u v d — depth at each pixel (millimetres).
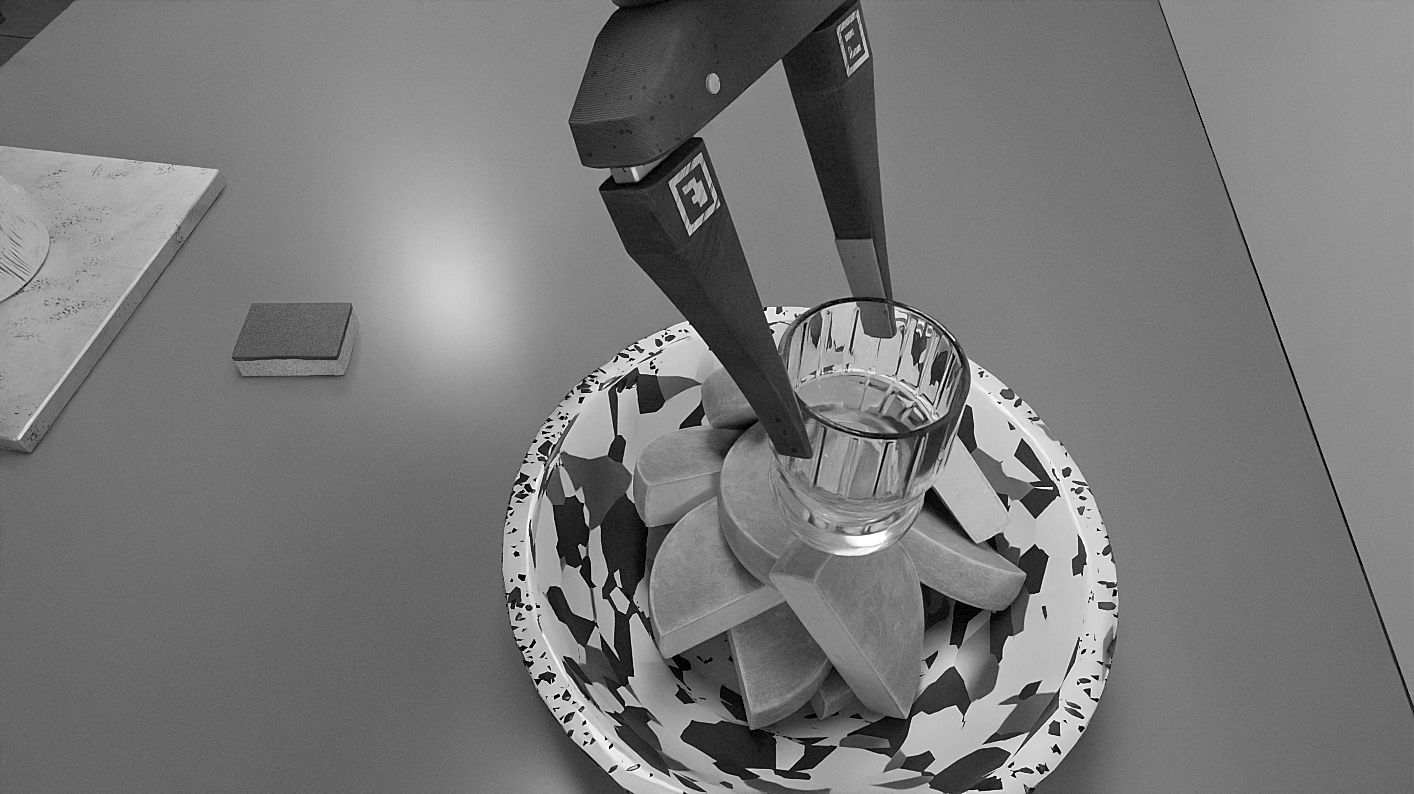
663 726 493
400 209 811
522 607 473
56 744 517
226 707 532
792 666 490
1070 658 468
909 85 955
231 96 911
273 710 532
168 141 863
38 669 543
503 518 616
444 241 786
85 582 579
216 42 971
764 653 495
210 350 702
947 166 871
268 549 597
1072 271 784
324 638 560
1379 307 625
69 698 533
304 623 566
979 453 582
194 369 690
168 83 922
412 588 582
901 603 493
